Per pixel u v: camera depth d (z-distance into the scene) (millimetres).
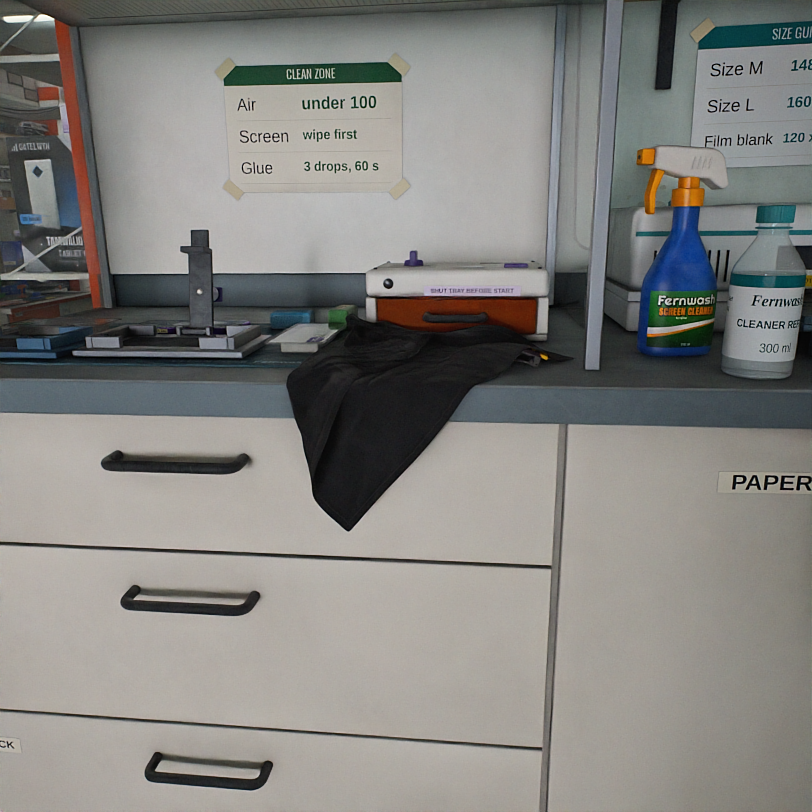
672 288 738
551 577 711
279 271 1209
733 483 661
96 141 1183
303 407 653
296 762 812
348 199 1162
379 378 665
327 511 667
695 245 734
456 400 641
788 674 710
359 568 732
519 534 701
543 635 729
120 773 847
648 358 755
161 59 1135
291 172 1159
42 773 861
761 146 1097
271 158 1157
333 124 1131
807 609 688
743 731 734
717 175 722
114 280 1264
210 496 729
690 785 760
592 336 688
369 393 650
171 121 1160
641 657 724
